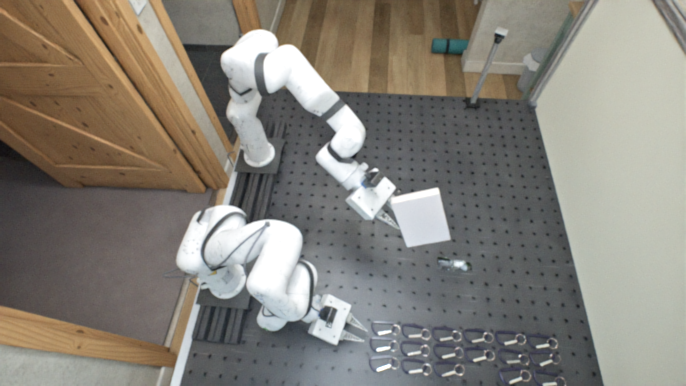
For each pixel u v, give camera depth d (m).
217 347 1.112
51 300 1.912
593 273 1.112
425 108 1.606
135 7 1.274
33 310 1.886
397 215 0.969
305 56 2.887
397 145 1.502
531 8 2.262
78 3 1.183
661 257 0.856
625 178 0.998
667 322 0.825
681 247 0.802
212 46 2.902
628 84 1.006
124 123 1.689
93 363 1.201
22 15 1.193
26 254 2.057
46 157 1.992
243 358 1.093
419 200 0.926
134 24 1.267
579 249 1.194
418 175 1.421
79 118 1.676
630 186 0.977
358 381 1.052
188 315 1.854
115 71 1.375
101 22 1.217
